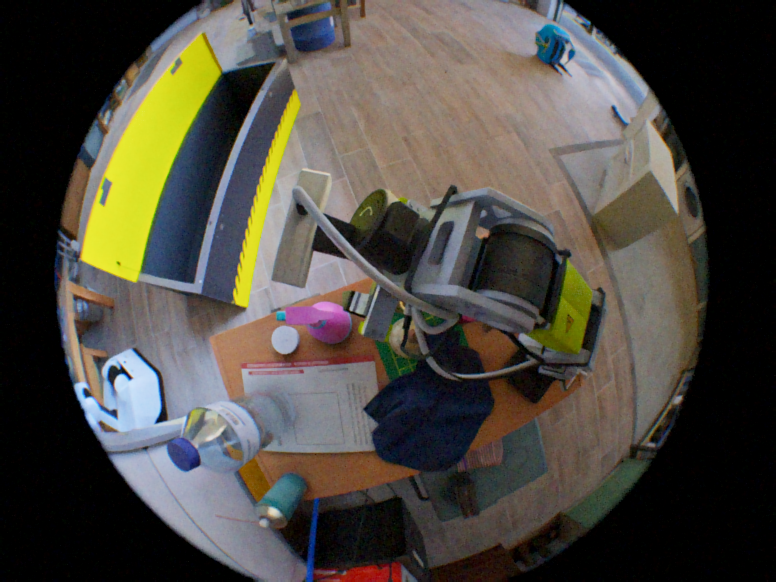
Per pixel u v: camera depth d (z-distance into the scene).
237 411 0.374
